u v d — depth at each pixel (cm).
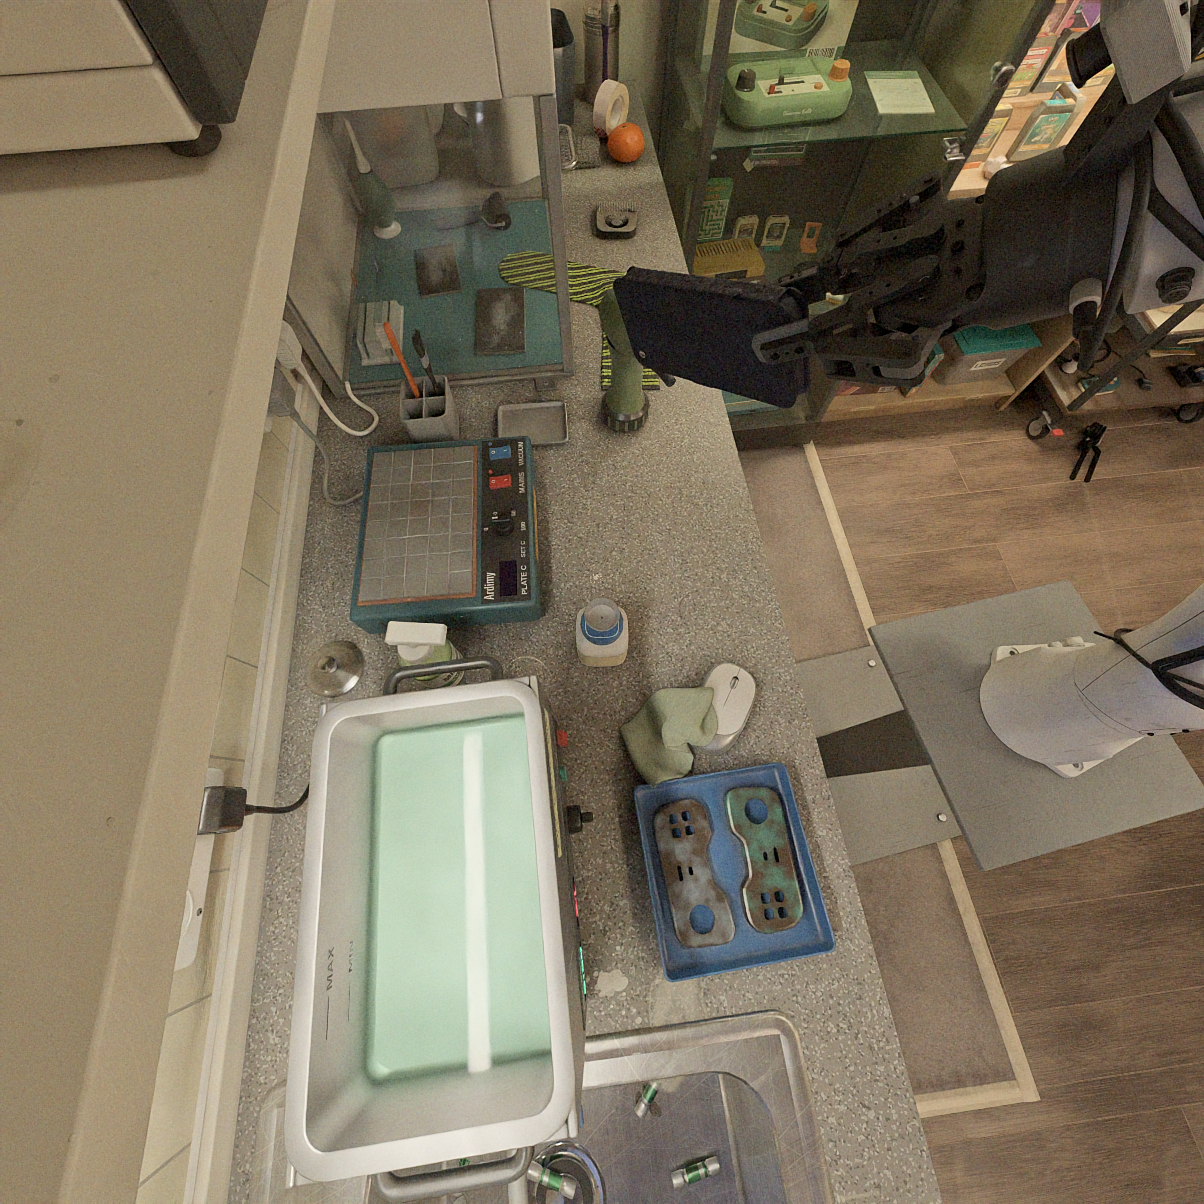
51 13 16.5
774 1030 47.4
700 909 51.2
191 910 39.5
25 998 10.4
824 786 55.7
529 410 75.8
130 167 21.3
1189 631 50.4
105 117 18.9
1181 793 69.0
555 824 38.6
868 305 29.5
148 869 11.7
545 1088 31.9
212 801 39.6
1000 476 173.2
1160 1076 112.6
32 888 11.2
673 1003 48.5
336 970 34.5
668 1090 59.1
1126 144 21.0
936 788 134.1
